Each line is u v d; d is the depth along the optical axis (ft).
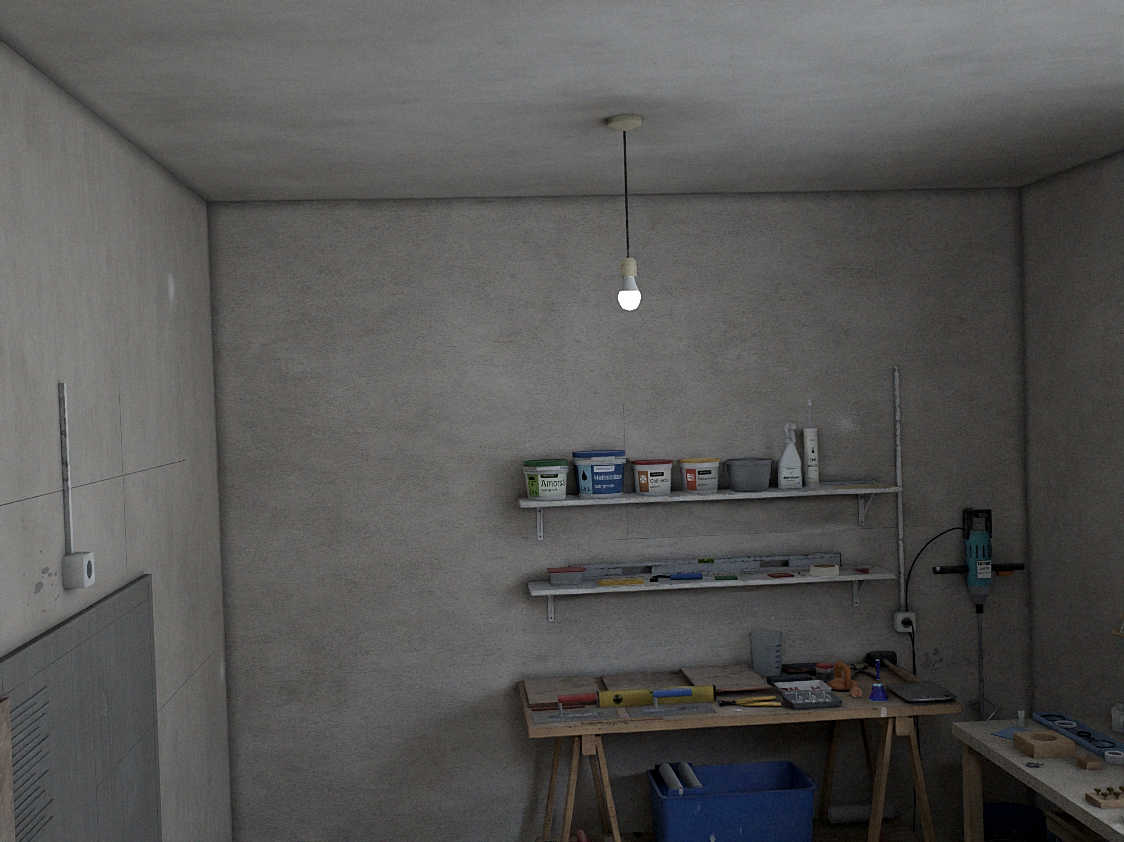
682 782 13.727
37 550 7.730
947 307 14.463
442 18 7.240
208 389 13.305
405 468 13.891
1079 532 13.427
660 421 14.164
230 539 13.722
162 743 10.752
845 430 14.381
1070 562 13.647
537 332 13.996
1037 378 14.254
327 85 8.701
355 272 13.777
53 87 8.392
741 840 12.885
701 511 14.240
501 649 14.055
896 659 14.175
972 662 14.611
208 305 13.475
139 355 10.417
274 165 11.596
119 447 9.694
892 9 7.366
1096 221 12.856
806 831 12.948
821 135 11.031
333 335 13.772
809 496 14.362
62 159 8.525
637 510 14.166
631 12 7.243
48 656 7.679
